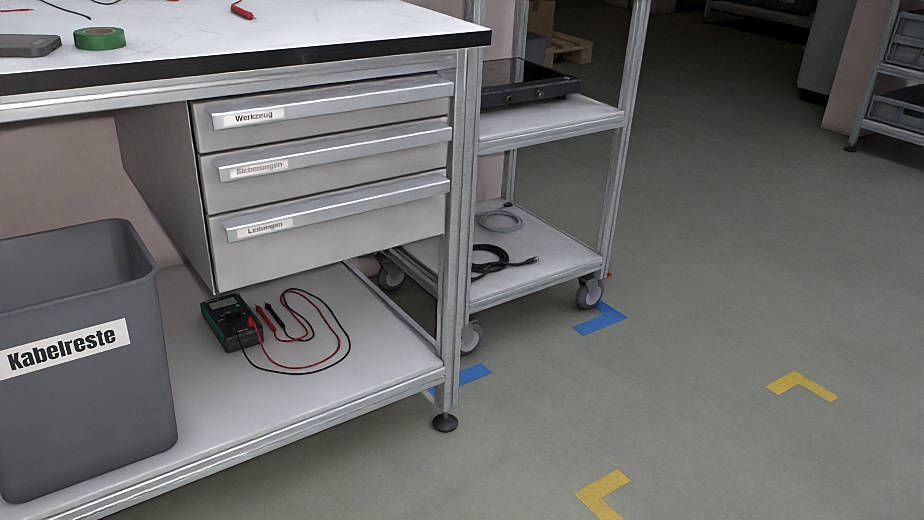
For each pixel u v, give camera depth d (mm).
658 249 2508
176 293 1732
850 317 2171
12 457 1106
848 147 3563
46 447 1131
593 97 4201
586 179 3056
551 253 2012
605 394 1789
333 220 1233
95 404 1147
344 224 1250
